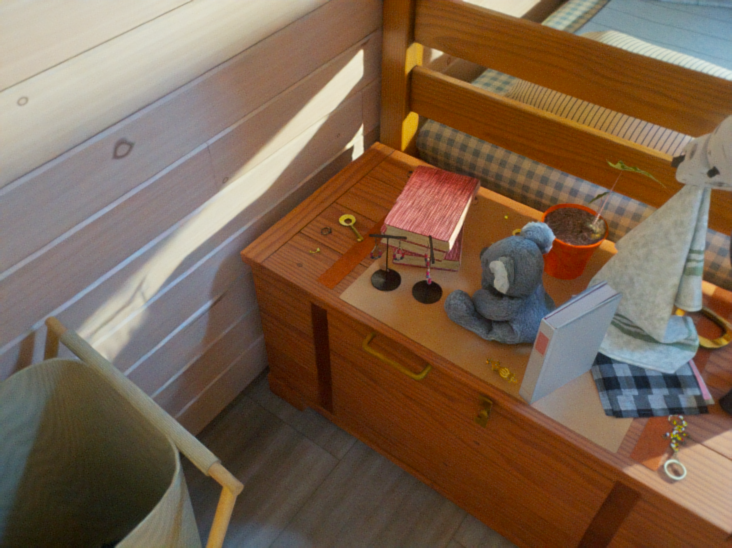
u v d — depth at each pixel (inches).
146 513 48.87
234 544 55.78
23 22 32.20
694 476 39.02
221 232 51.86
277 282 51.93
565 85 49.97
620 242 44.85
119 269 44.60
